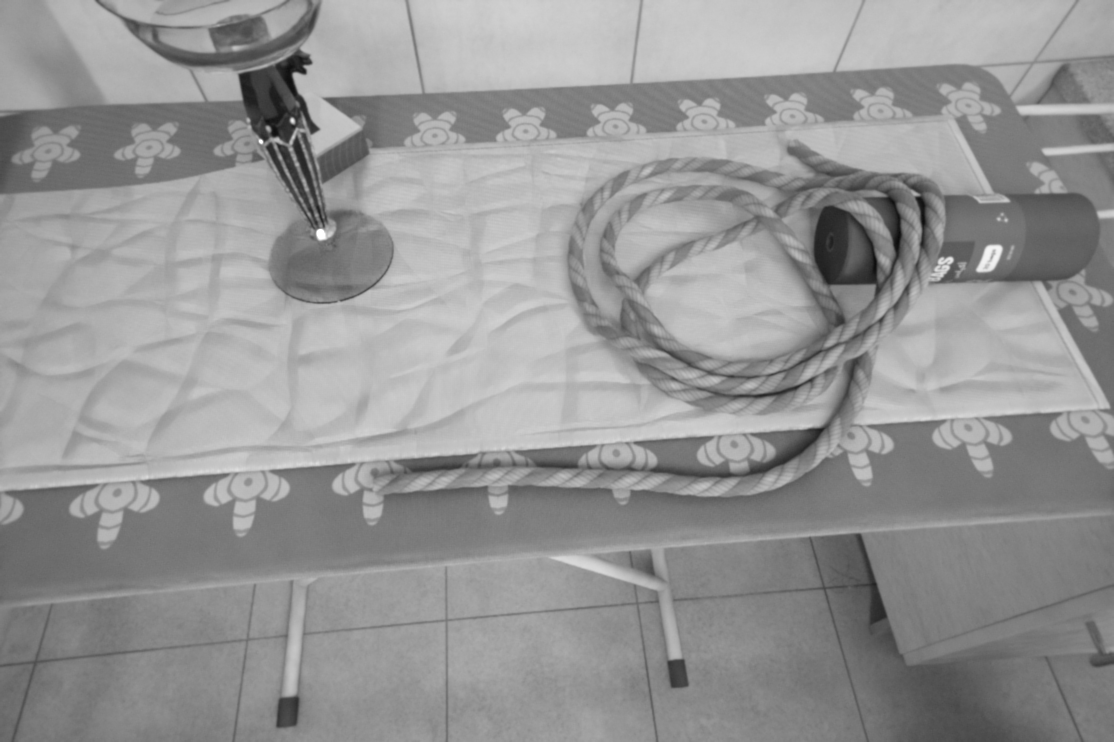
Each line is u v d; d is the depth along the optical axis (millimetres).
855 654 1183
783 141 537
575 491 398
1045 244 430
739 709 1139
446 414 417
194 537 383
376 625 1196
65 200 500
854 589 1236
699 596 1226
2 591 370
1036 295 468
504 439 409
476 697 1143
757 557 1261
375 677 1156
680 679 1133
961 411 423
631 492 398
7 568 375
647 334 448
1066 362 442
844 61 684
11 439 407
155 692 1144
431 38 624
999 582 863
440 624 1198
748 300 462
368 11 598
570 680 1157
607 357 439
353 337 444
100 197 502
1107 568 705
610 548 392
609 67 665
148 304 454
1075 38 689
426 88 668
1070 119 711
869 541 1175
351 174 516
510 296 461
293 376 429
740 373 424
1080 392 431
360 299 458
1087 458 412
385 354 438
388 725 1122
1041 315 460
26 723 1123
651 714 1133
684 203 504
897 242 426
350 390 425
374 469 402
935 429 419
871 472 406
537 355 439
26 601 375
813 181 491
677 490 391
